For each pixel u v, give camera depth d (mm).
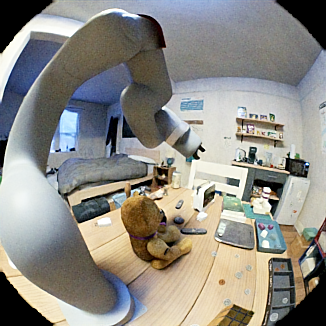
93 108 3625
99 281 56
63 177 1285
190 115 2264
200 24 572
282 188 1014
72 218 59
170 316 64
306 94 508
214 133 2030
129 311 53
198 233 335
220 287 123
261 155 1542
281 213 939
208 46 967
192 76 1954
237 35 551
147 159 2521
